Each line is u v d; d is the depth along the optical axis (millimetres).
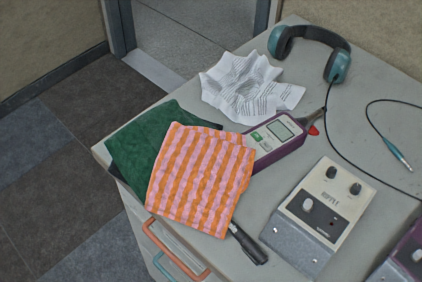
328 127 689
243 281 502
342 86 765
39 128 1687
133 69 1959
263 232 529
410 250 475
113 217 1397
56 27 1698
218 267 516
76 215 1397
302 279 503
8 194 1448
